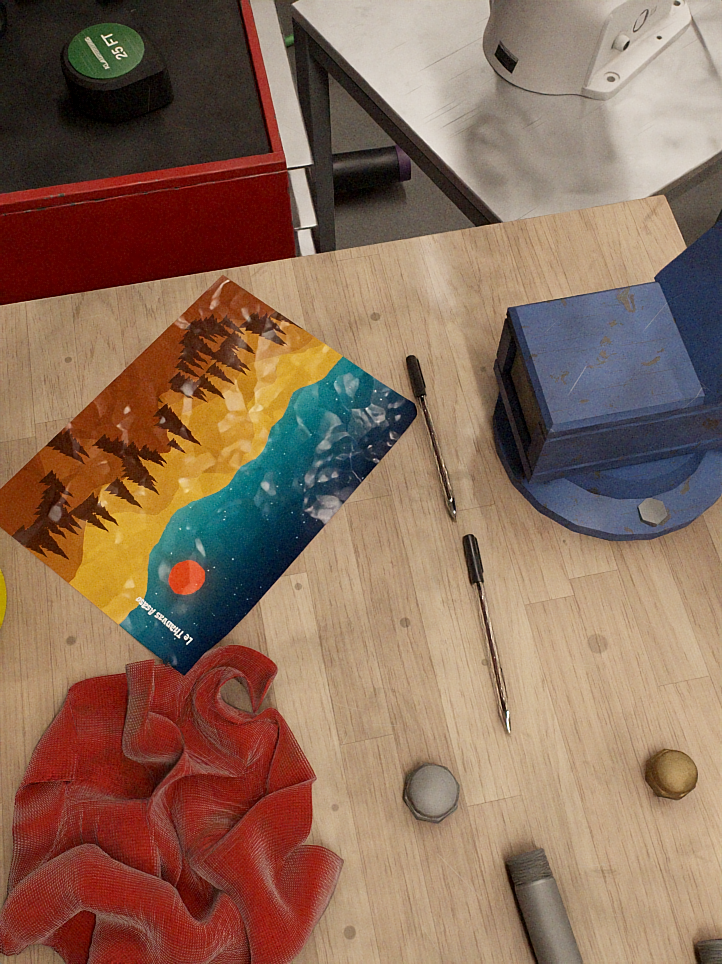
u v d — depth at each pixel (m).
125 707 0.659
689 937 0.606
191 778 0.626
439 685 0.671
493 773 0.646
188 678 0.659
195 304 0.805
